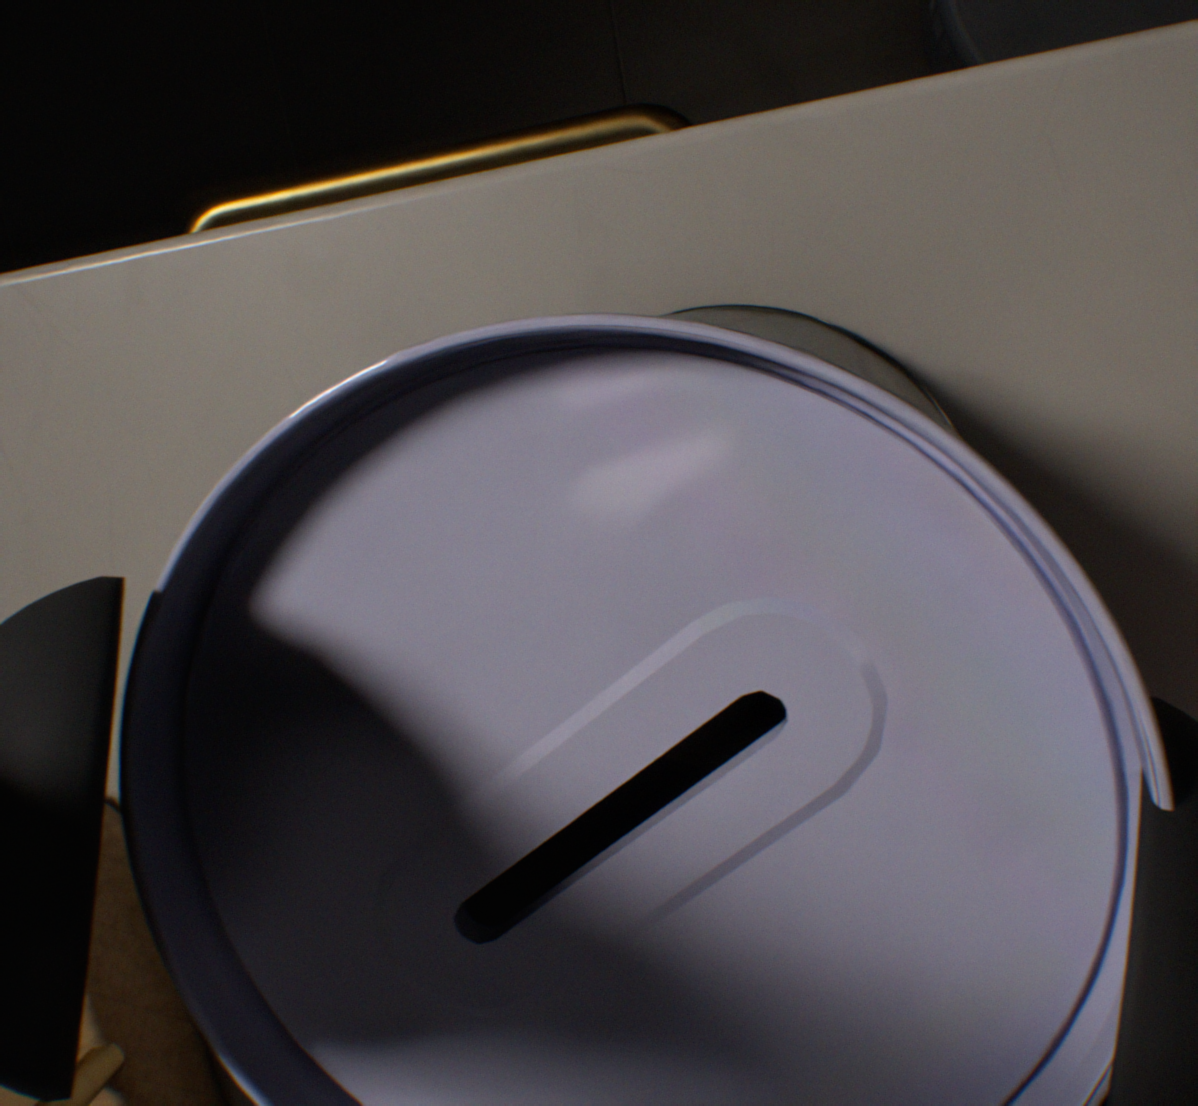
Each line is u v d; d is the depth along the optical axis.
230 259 0.196
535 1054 0.097
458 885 0.094
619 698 0.088
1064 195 0.168
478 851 0.093
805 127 0.174
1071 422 0.175
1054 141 0.167
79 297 0.204
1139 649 0.180
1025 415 0.176
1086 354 0.172
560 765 0.090
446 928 0.095
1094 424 0.174
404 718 0.093
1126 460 0.174
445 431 0.087
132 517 0.211
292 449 0.088
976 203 0.171
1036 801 0.084
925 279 0.175
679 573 0.085
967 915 0.086
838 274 0.177
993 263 0.172
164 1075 0.215
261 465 0.086
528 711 0.090
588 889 0.092
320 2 0.942
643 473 0.084
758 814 0.088
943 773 0.085
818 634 0.084
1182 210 0.166
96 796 0.072
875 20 0.862
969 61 0.713
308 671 0.093
